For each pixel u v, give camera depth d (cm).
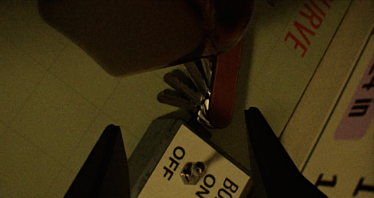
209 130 46.3
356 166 39.4
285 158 10.0
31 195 39.4
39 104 40.0
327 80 49.8
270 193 9.2
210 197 40.6
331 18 53.1
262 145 10.5
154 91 44.2
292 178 9.4
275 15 50.0
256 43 48.9
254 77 48.6
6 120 38.9
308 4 51.8
